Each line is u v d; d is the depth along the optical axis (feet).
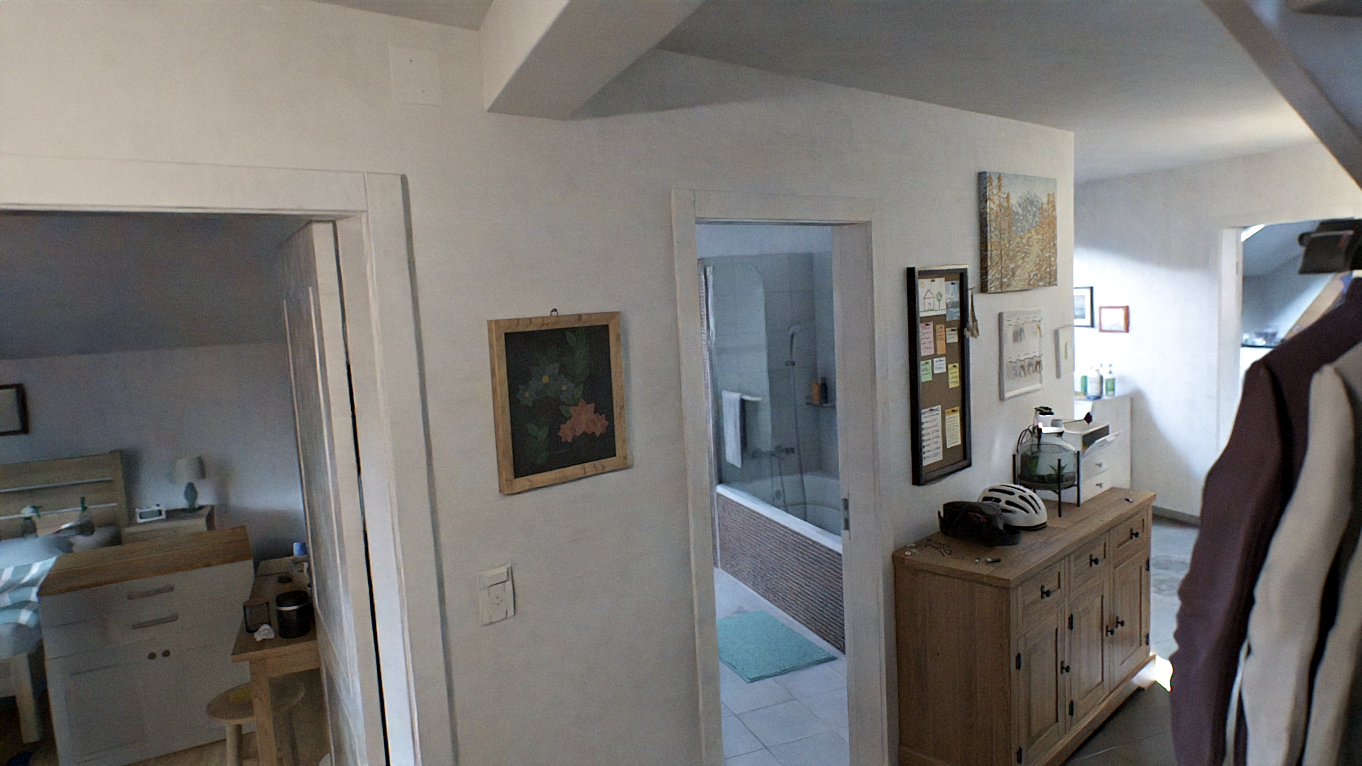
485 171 6.332
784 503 18.470
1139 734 11.159
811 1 6.400
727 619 15.653
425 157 6.001
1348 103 4.421
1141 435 20.935
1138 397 20.914
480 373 6.374
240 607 12.345
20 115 4.448
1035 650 9.846
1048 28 7.486
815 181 9.029
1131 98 10.925
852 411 10.113
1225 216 18.384
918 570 10.073
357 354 6.004
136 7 4.780
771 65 8.236
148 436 18.783
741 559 17.375
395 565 5.974
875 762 10.480
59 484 18.265
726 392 17.020
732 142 8.134
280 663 9.373
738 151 8.196
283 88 5.333
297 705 11.455
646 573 7.608
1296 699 4.262
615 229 7.201
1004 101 10.658
